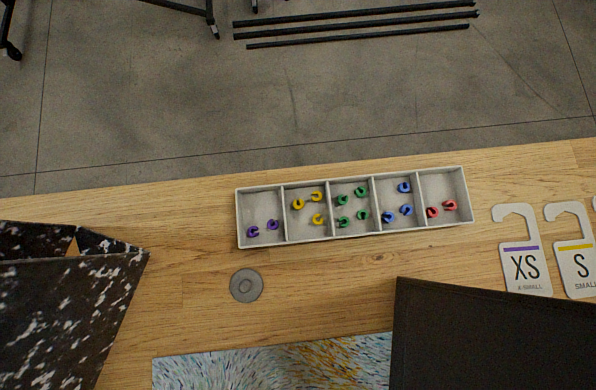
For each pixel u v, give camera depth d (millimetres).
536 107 1360
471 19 1461
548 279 340
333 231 331
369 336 328
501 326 156
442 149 1320
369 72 1402
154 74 1406
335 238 328
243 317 336
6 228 269
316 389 317
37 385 233
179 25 1462
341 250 351
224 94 1381
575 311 118
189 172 1304
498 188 365
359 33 1447
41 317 216
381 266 347
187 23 1464
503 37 1438
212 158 1316
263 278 344
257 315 336
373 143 1327
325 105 1367
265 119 1354
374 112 1358
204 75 1403
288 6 1482
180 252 351
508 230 354
